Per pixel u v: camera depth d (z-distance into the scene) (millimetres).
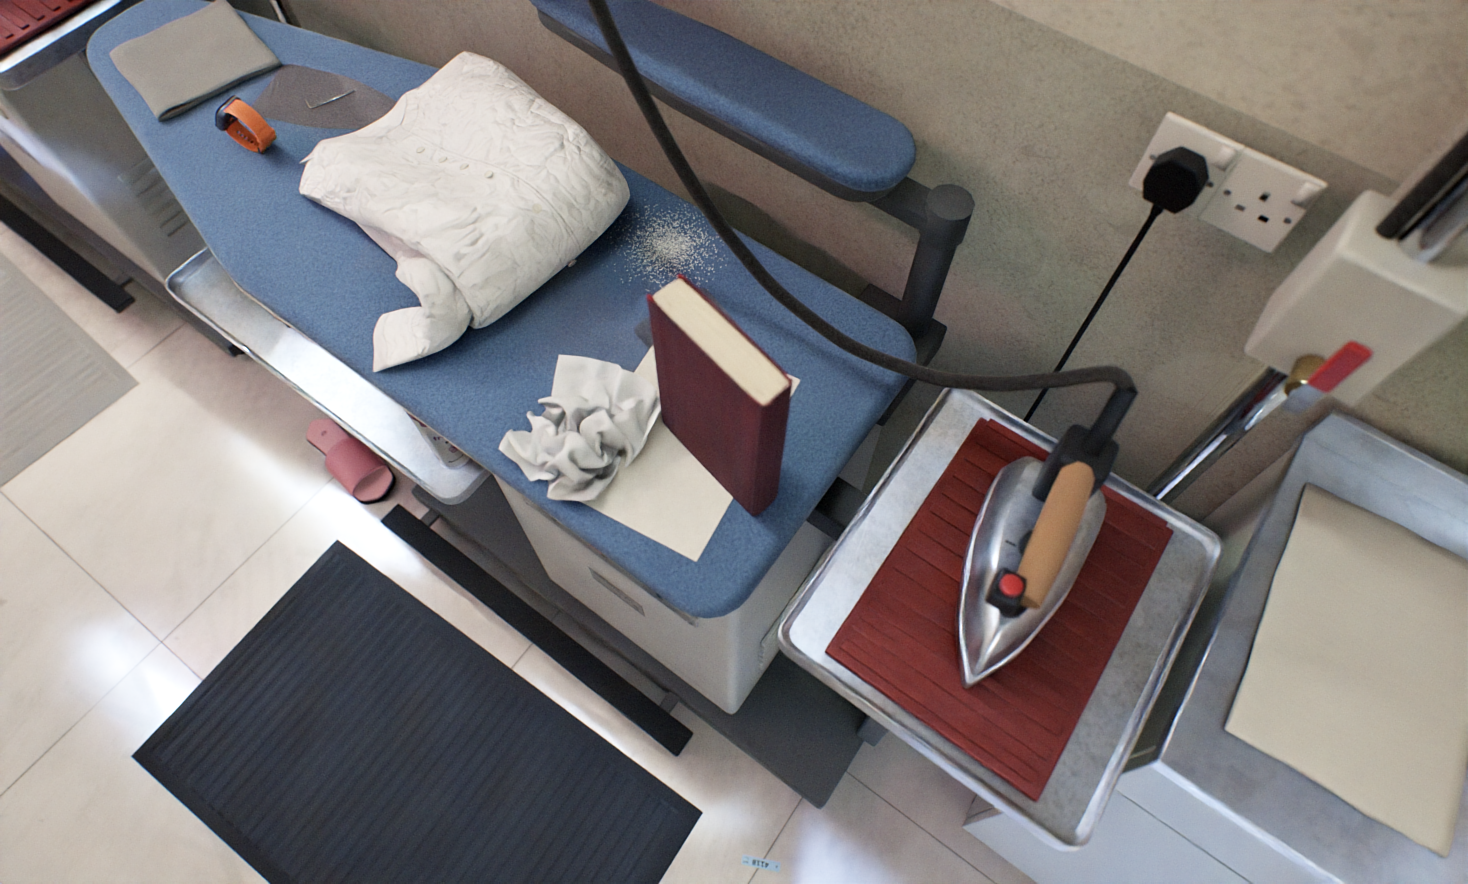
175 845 1554
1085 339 1096
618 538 870
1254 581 881
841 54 1001
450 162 1030
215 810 1574
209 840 1559
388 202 954
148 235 1909
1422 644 848
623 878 1534
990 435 951
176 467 1907
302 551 1820
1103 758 802
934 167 1040
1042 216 996
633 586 1271
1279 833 770
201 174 1091
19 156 1933
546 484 897
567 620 1761
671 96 980
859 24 956
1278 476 983
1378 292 654
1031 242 1034
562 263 989
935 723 806
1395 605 866
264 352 1457
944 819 1597
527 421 932
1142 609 870
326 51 1204
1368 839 769
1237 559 945
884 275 1246
